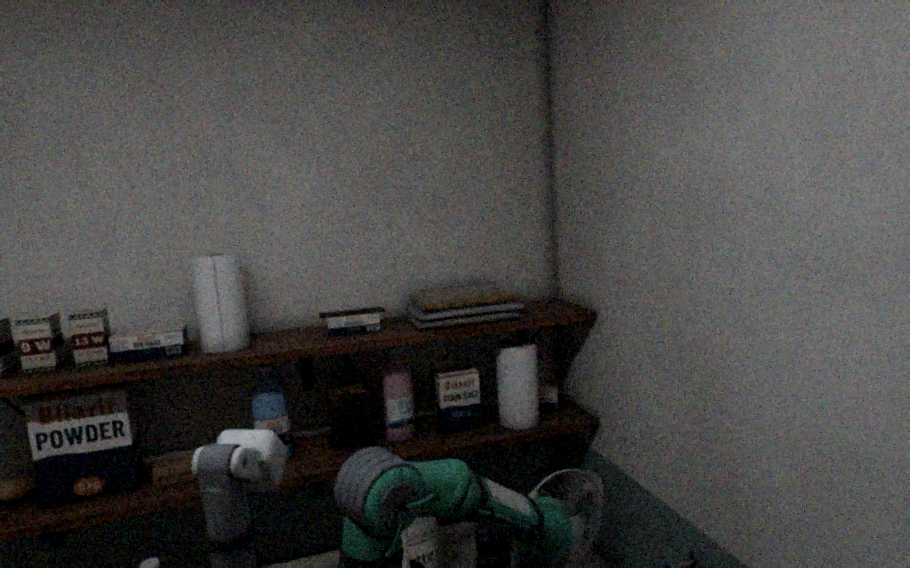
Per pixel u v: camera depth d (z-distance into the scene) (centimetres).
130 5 136.0
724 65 104.9
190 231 145.4
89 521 124.7
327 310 157.9
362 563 79.1
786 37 92.1
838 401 89.7
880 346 82.5
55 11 131.8
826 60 86.1
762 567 108.0
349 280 158.7
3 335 125.2
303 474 137.7
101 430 130.6
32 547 143.0
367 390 149.3
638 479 144.6
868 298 83.5
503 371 155.6
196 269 132.0
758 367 104.2
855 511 88.7
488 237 169.3
